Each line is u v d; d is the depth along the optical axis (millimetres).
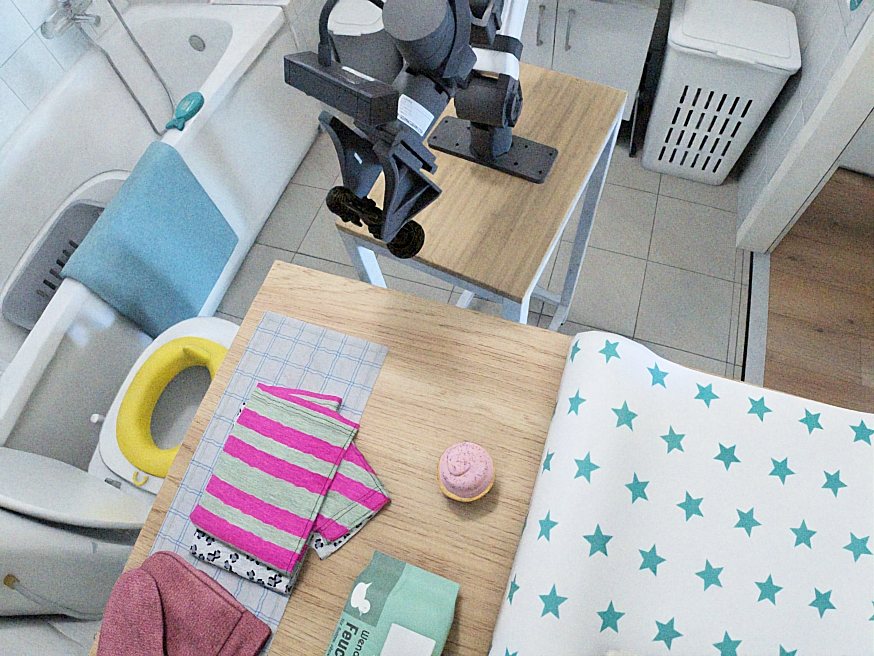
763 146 1559
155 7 1679
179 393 1282
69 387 1177
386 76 1921
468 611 491
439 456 564
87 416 1253
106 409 1315
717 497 489
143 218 1256
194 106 1334
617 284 1643
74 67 1571
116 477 1086
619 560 458
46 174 1558
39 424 1106
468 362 609
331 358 627
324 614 500
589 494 459
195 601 490
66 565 651
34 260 1462
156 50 1741
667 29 1687
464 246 706
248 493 538
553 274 1680
